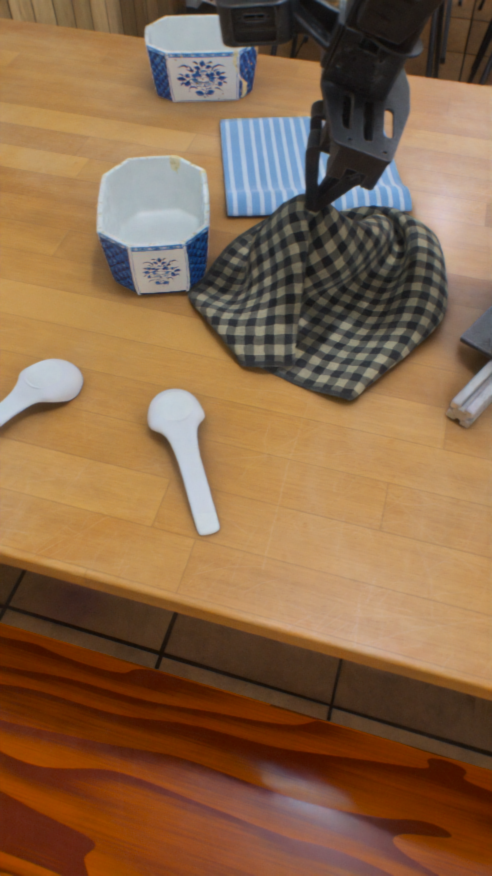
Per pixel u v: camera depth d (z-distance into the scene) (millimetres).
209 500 455
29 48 862
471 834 584
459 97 795
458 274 606
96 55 852
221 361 540
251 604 418
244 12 390
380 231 575
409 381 529
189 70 748
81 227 642
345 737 630
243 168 696
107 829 584
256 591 423
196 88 767
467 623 412
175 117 763
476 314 575
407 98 445
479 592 424
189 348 548
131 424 501
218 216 654
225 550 440
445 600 421
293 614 415
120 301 581
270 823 588
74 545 442
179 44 807
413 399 518
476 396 498
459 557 439
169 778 608
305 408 512
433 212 661
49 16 1666
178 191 634
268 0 383
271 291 540
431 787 606
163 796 600
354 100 424
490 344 517
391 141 416
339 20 396
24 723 635
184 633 1151
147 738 628
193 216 641
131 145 728
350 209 638
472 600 421
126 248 536
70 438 493
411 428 501
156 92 797
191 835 582
